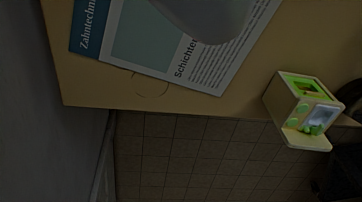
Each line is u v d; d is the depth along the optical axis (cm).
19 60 37.3
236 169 192.1
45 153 49.9
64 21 36.1
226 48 40.1
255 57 42.0
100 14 35.3
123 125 153.1
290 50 41.5
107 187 152.6
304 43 40.7
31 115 42.6
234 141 169.5
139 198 212.9
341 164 149.3
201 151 174.7
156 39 38.4
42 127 47.6
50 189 54.1
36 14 41.8
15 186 38.8
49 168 52.7
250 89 46.5
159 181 197.1
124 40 38.2
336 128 166.6
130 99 46.5
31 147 43.4
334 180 175.1
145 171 186.9
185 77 43.4
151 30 37.3
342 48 41.8
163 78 43.3
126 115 147.7
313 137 40.7
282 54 41.9
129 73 42.6
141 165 181.6
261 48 40.9
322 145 39.5
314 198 231.3
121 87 44.5
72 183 71.5
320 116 40.6
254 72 44.0
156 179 195.0
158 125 154.9
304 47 41.2
